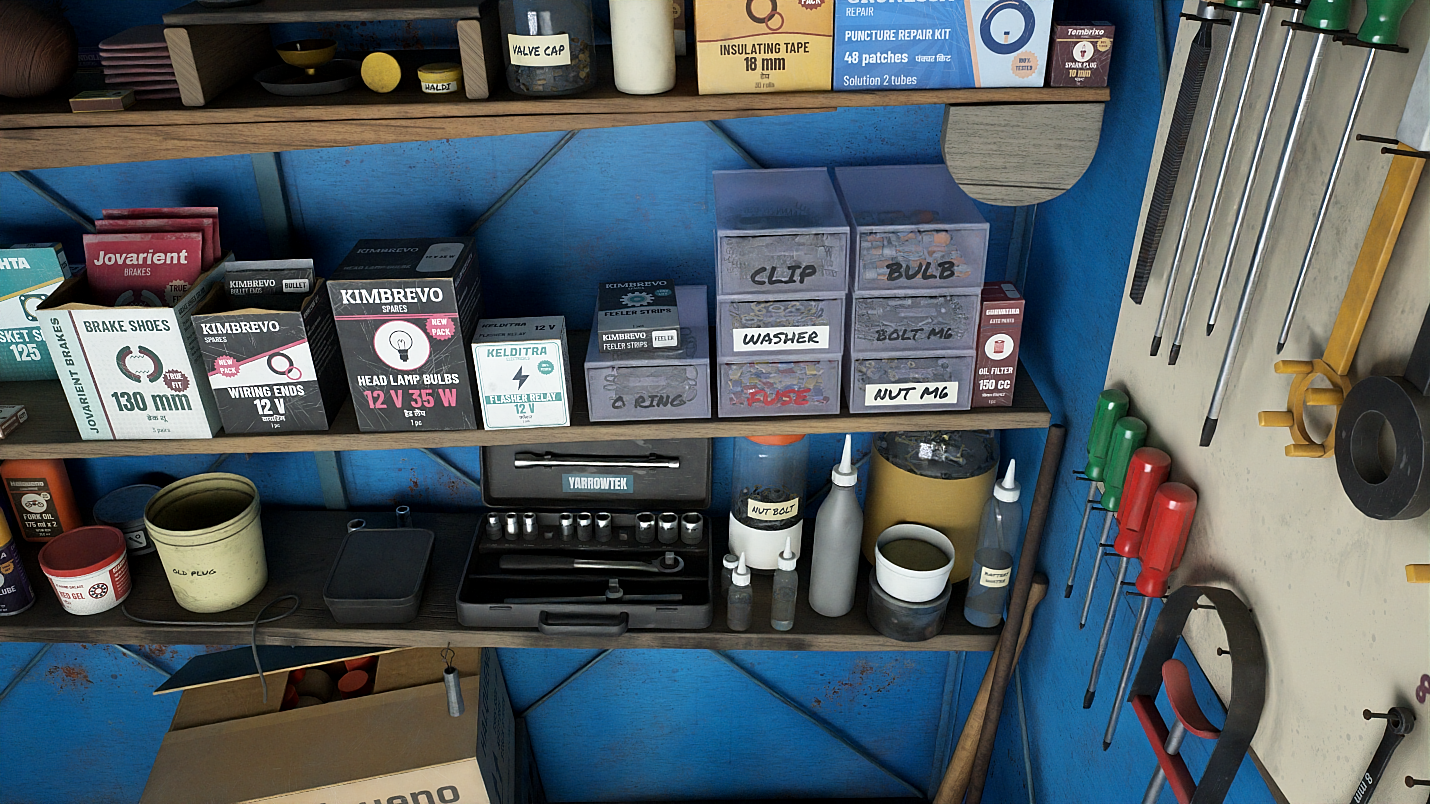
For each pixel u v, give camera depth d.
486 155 1.459
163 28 1.191
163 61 1.140
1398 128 0.638
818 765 2.067
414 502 1.739
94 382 1.277
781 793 2.104
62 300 1.280
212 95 1.143
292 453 1.686
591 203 1.497
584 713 1.982
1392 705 0.667
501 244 1.523
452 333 1.255
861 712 2.000
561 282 1.555
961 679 1.918
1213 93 0.897
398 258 1.275
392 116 1.124
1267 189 0.813
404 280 1.221
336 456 1.673
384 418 1.312
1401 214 0.641
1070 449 1.352
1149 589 0.964
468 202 1.491
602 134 1.449
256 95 1.164
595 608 1.474
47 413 1.377
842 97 1.127
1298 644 0.773
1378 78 0.678
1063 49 1.114
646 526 1.614
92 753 2.001
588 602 1.508
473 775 1.526
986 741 1.504
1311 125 0.753
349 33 1.376
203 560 1.439
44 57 1.128
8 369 1.446
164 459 1.686
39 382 1.452
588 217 1.507
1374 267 0.661
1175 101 0.969
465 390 1.293
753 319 1.327
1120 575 1.041
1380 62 0.676
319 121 1.129
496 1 1.195
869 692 1.975
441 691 1.626
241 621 1.472
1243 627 0.821
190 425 1.306
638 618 1.484
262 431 1.324
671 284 1.417
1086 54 1.114
